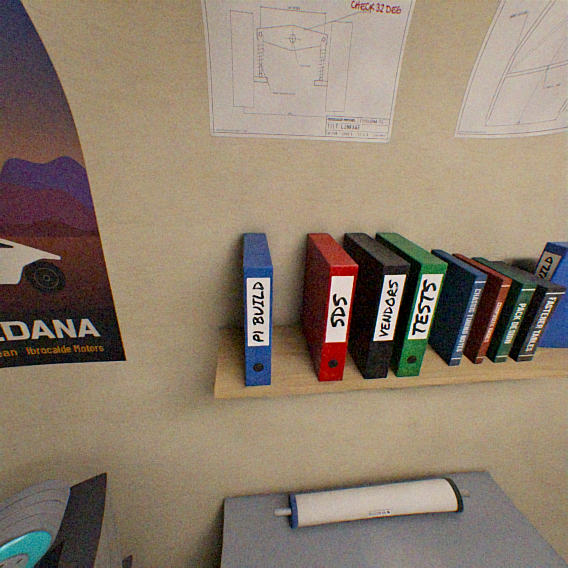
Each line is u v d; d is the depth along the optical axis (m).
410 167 0.816
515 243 0.950
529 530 1.258
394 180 0.825
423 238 0.905
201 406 1.060
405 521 1.212
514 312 0.766
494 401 1.237
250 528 1.169
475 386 1.188
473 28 0.715
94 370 0.950
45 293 0.832
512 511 1.295
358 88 0.725
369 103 0.741
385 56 0.706
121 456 1.110
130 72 0.662
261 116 0.725
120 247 0.808
